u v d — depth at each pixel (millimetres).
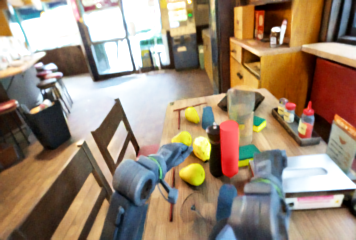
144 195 372
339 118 560
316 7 1163
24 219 487
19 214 1556
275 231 250
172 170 708
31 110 2311
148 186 377
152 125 2580
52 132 2341
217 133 577
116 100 1182
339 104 1060
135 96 3695
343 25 1084
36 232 511
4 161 2155
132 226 376
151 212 564
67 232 1355
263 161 394
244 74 1696
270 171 363
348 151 532
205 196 587
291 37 1237
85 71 6533
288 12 1549
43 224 536
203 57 4557
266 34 1945
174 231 504
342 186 464
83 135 2612
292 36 1234
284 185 493
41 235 524
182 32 4462
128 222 359
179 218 535
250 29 1829
